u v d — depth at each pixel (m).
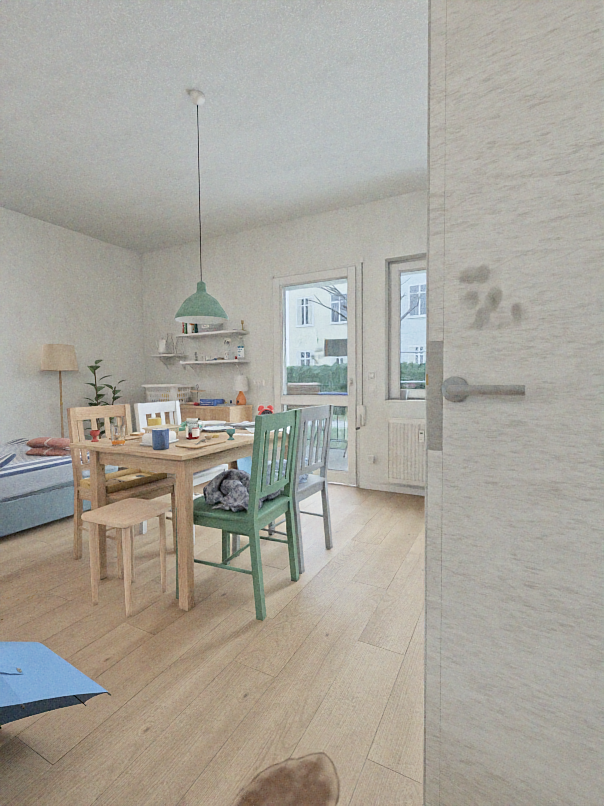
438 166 0.810
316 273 4.015
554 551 0.730
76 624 1.753
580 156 0.682
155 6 1.772
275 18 1.837
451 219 0.801
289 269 4.181
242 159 3.005
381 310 3.740
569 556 0.718
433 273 0.825
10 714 1.206
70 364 4.018
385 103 2.410
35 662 0.886
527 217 0.729
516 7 0.723
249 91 2.299
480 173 0.768
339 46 1.995
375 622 1.746
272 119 2.548
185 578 1.835
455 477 0.820
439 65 0.799
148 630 1.706
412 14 1.823
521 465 0.753
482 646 0.806
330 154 2.950
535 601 0.751
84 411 2.437
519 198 0.734
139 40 1.948
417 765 1.099
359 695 1.344
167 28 1.883
